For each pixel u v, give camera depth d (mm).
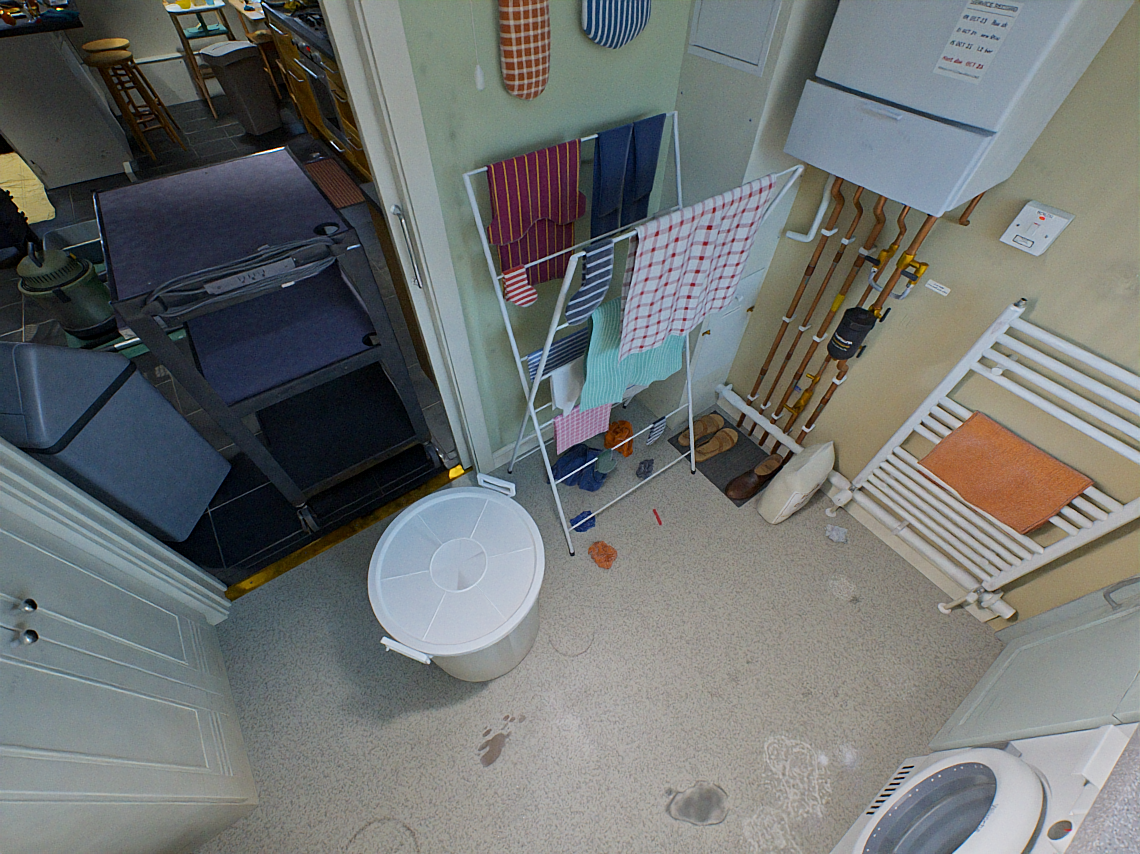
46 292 2326
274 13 3324
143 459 1647
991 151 921
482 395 1724
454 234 1246
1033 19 774
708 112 1311
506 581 1256
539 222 1278
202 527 1898
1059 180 1033
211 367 1501
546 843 1308
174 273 1153
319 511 1940
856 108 1012
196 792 1115
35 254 2344
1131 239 988
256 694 1533
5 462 1025
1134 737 722
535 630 1563
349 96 983
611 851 1297
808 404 1863
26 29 3118
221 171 1493
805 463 1671
